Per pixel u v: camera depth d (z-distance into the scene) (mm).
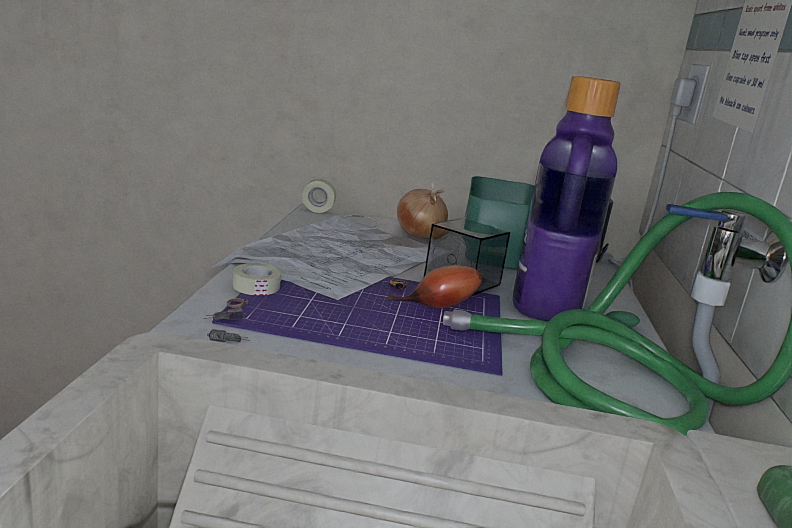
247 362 562
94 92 1231
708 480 485
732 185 792
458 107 1151
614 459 534
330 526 524
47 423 447
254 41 1164
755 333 667
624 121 1121
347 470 544
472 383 641
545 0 1081
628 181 1150
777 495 437
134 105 1228
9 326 1412
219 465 546
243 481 533
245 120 1208
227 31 1165
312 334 689
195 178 1255
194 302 733
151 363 551
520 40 1105
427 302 785
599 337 717
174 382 568
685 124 1005
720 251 644
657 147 1126
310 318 726
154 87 1212
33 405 1466
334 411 555
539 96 1127
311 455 542
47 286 1369
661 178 1034
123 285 1344
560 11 1083
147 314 1357
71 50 1212
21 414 1478
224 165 1239
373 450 552
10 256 1360
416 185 1202
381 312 766
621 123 1122
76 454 454
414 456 549
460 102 1148
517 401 559
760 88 751
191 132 1229
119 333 1380
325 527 524
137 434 544
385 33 1130
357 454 550
